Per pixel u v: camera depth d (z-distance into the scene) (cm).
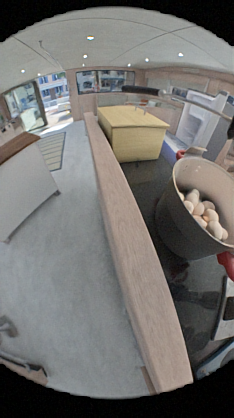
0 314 52.9
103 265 102.6
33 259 100.6
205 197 33.1
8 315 56.1
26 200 109.0
